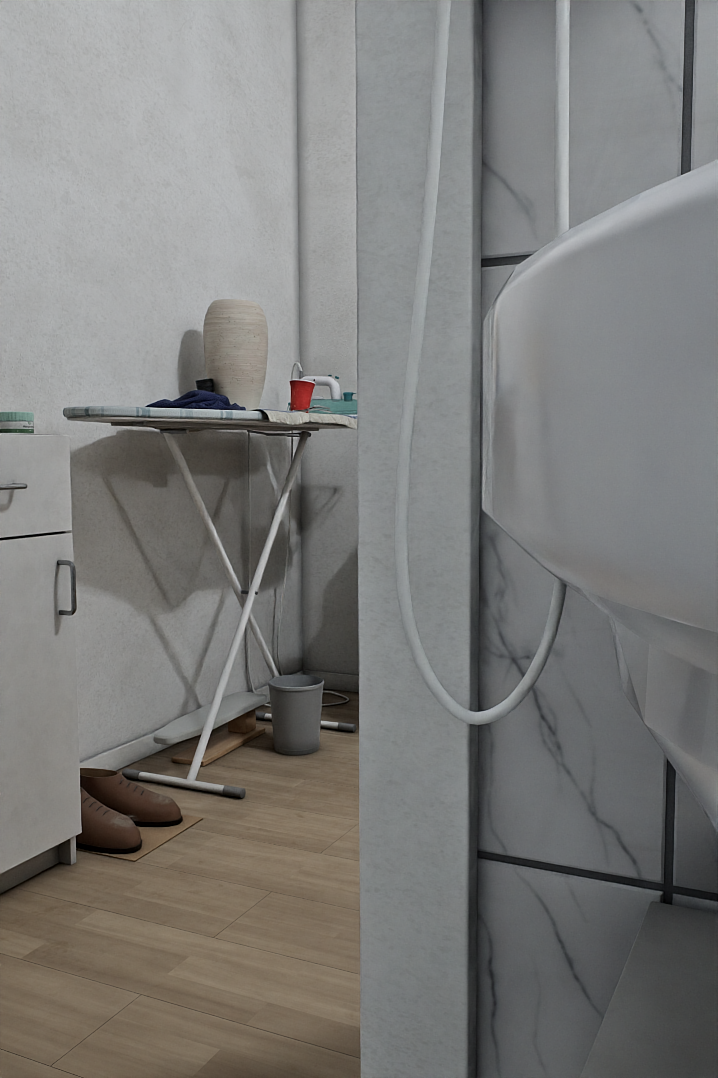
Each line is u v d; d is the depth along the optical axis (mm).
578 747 483
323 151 3226
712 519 119
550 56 461
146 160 2562
